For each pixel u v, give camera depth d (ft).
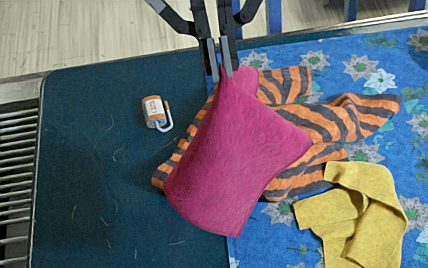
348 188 2.805
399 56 3.361
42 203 2.997
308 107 2.892
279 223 2.804
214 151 2.009
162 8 1.905
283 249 2.724
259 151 2.152
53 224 2.920
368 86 3.250
